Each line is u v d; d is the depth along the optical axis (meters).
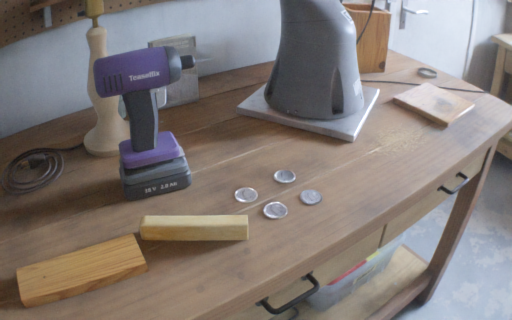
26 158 0.698
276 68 0.864
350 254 0.717
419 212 0.848
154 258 0.511
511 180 2.176
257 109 0.859
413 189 0.652
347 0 1.272
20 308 0.397
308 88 0.807
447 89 1.057
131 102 0.546
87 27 0.818
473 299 1.421
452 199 2.029
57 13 0.731
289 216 0.593
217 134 0.798
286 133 0.807
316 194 0.637
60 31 0.778
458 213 1.176
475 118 0.903
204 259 0.515
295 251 0.531
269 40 1.162
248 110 0.860
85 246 0.519
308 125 0.810
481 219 1.873
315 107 0.815
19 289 0.406
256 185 0.657
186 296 0.460
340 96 0.826
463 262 1.621
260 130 0.815
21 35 0.694
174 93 0.890
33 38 0.739
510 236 1.736
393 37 1.522
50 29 0.758
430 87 1.017
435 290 1.496
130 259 0.482
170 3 0.920
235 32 1.078
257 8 1.081
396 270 1.364
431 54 1.768
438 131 0.832
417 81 1.092
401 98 0.940
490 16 2.064
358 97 0.855
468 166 0.946
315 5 0.764
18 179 0.644
